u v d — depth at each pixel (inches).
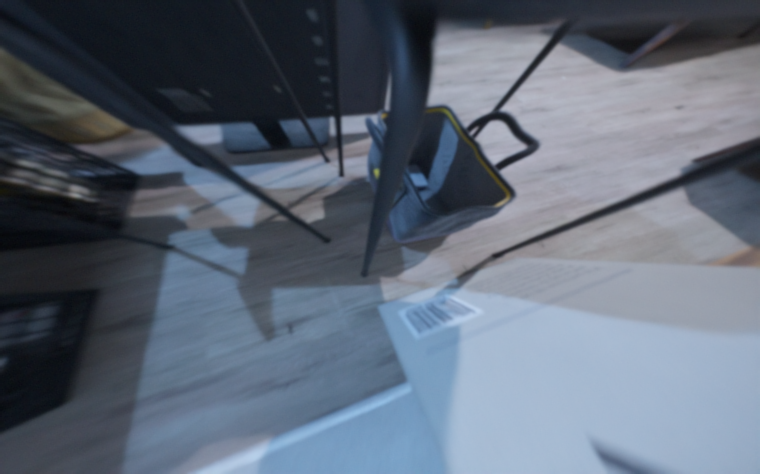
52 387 12.80
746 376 3.89
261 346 14.62
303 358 14.37
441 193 19.54
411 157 20.56
